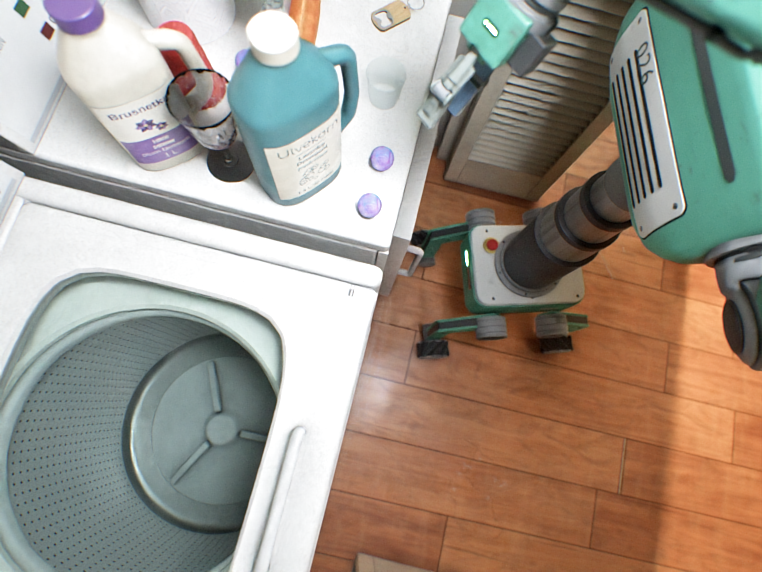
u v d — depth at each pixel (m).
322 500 0.582
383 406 1.515
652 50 0.575
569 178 1.767
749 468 1.596
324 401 0.605
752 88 0.442
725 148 0.473
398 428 1.505
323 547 1.407
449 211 1.686
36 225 0.616
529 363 1.596
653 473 1.558
